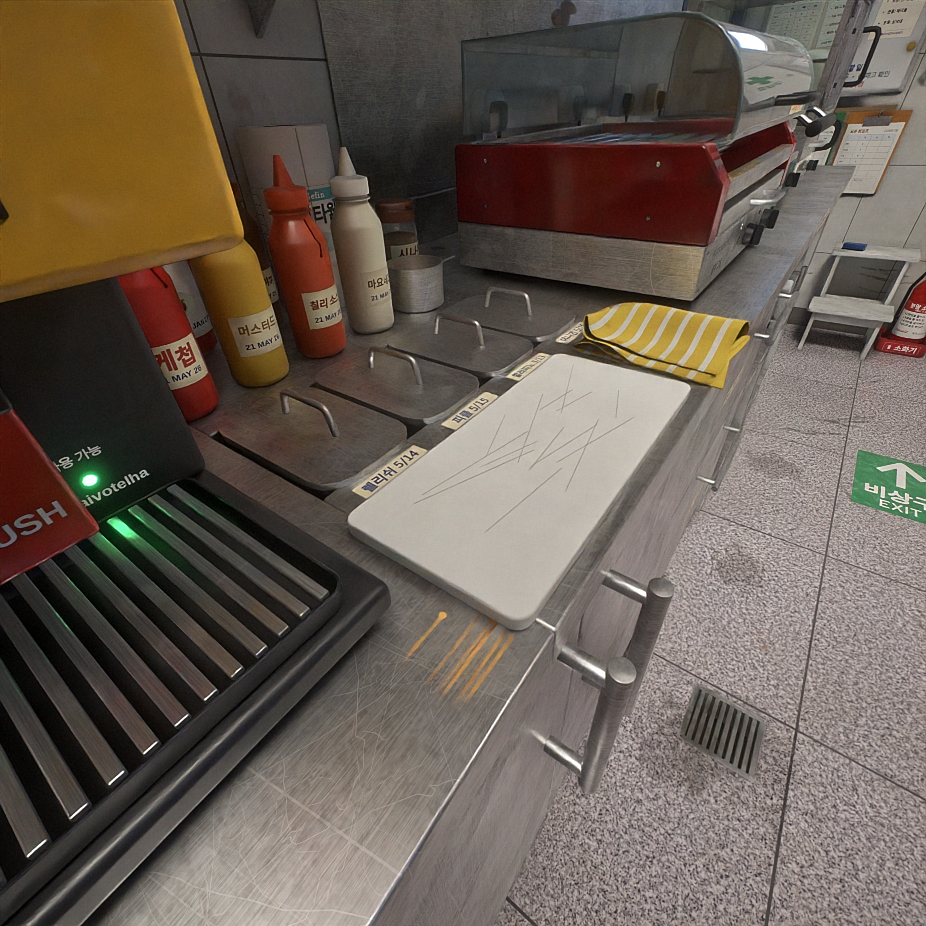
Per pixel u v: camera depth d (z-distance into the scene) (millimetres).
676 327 572
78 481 280
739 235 762
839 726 1060
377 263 584
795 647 1209
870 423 1985
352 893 184
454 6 915
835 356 2482
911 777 981
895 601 1306
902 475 1716
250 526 288
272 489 380
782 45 717
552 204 692
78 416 270
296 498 370
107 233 140
